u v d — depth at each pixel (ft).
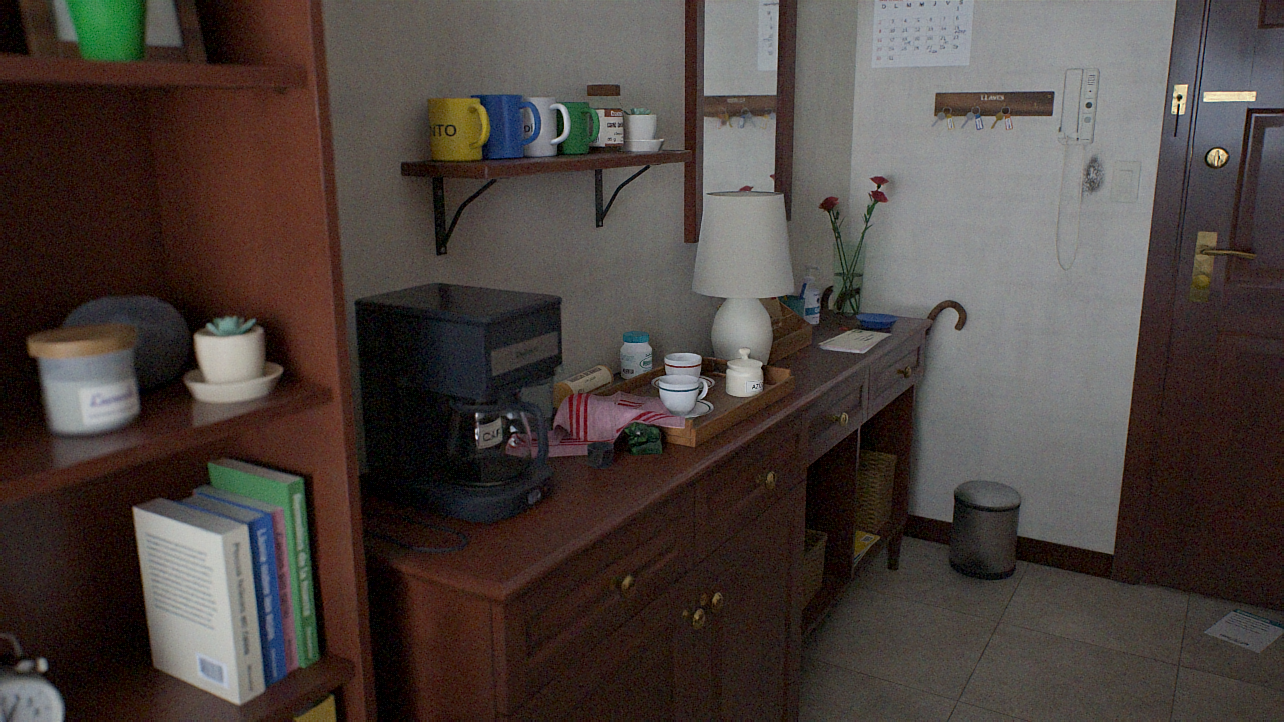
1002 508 9.819
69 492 3.711
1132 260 9.350
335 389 3.582
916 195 10.260
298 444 3.752
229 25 3.479
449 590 3.954
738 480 5.670
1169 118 8.915
